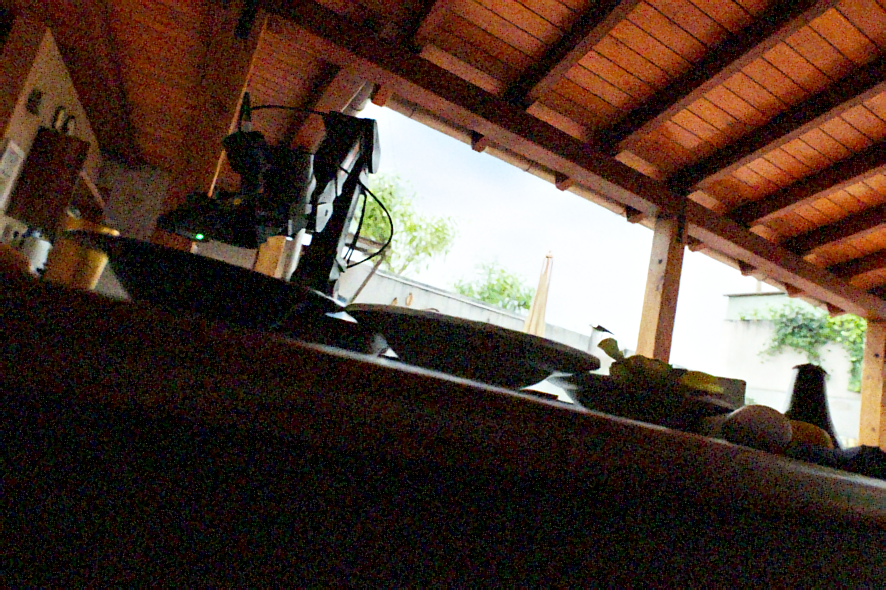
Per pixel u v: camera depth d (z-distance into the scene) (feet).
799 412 5.009
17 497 0.668
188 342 0.602
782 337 30.313
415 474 0.919
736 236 11.517
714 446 1.022
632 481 0.906
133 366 0.571
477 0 7.881
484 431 0.766
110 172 18.620
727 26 7.912
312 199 2.501
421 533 0.916
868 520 1.236
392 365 0.745
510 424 0.789
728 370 33.122
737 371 32.587
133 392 0.576
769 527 1.354
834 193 11.226
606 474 0.877
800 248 12.674
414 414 0.717
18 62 10.006
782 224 12.414
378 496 0.885
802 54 8.240
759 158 10.445
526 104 9.068
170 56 11.127
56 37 11.455
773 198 11.344
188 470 0.758
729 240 11.395
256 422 0.638
